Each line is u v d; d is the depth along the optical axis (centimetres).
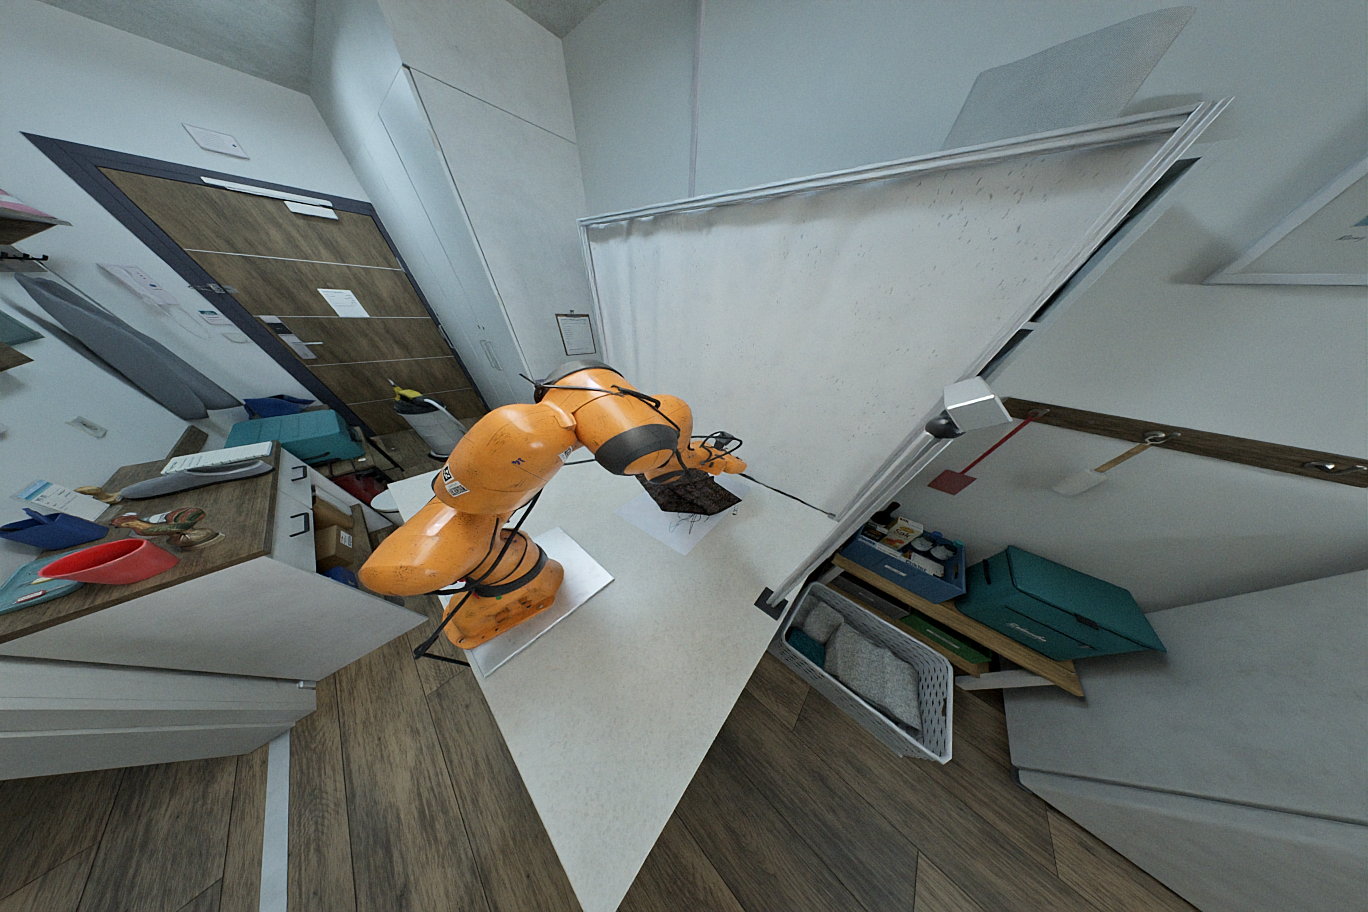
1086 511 82.5
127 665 62.8
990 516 99.4
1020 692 98.4
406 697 93.2
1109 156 32.4
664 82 92.0
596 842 32.7
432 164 105.9
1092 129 30.9
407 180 127.6
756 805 77.8
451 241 132.8
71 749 54.4
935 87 61.1
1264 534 65.0
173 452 112.5
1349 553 59.5
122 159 127.5
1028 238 38.8
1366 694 48.9
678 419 38.8
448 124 97.7
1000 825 77.5
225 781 75.5
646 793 36.2
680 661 49.7
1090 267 51.3
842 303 56.6
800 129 77.8
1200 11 43.2
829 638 110.5
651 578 64.1
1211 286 53.8
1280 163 45.2
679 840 71.9
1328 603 57.8
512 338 149.9
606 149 117.5
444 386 263.0
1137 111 49.7
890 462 65.2
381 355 221.8
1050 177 35.4
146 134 128.6
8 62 107.0
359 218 180.6
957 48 57.2
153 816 70.0
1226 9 42.2
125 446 98.8
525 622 52.8
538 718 41.8
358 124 129.7
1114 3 46.5
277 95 143.9
